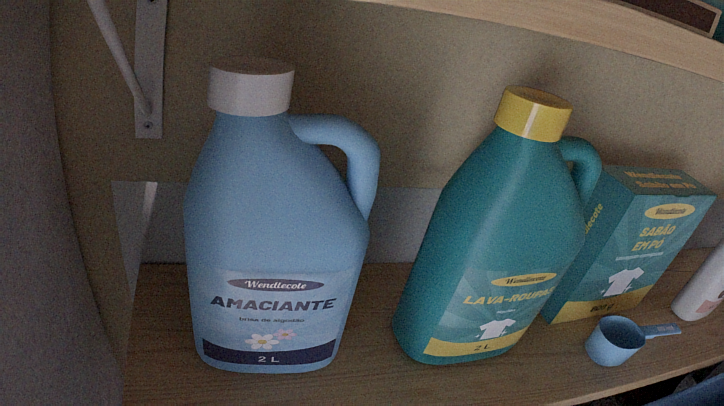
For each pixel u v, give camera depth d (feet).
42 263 1.096
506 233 1.080
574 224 1.138
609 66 1.504
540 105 0.946
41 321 1.051
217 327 1.117
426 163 1.611
